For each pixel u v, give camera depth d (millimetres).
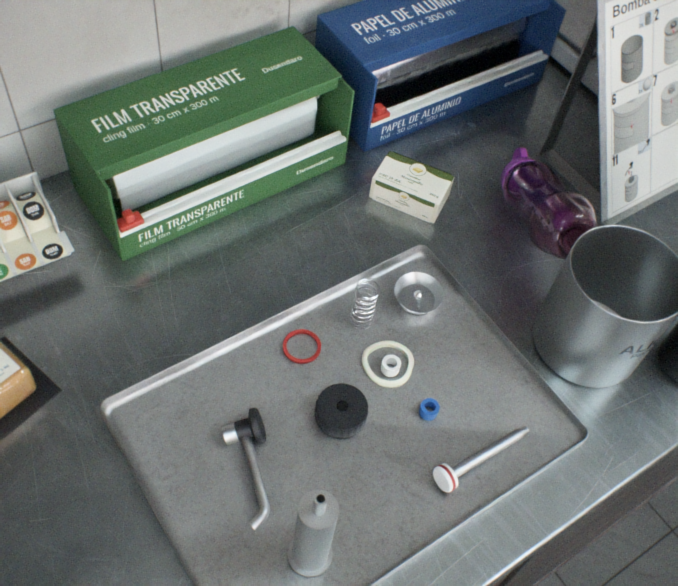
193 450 877
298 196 1111
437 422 924
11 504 827
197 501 845
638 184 1139
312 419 912
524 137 1223
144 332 961
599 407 958
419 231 1094
